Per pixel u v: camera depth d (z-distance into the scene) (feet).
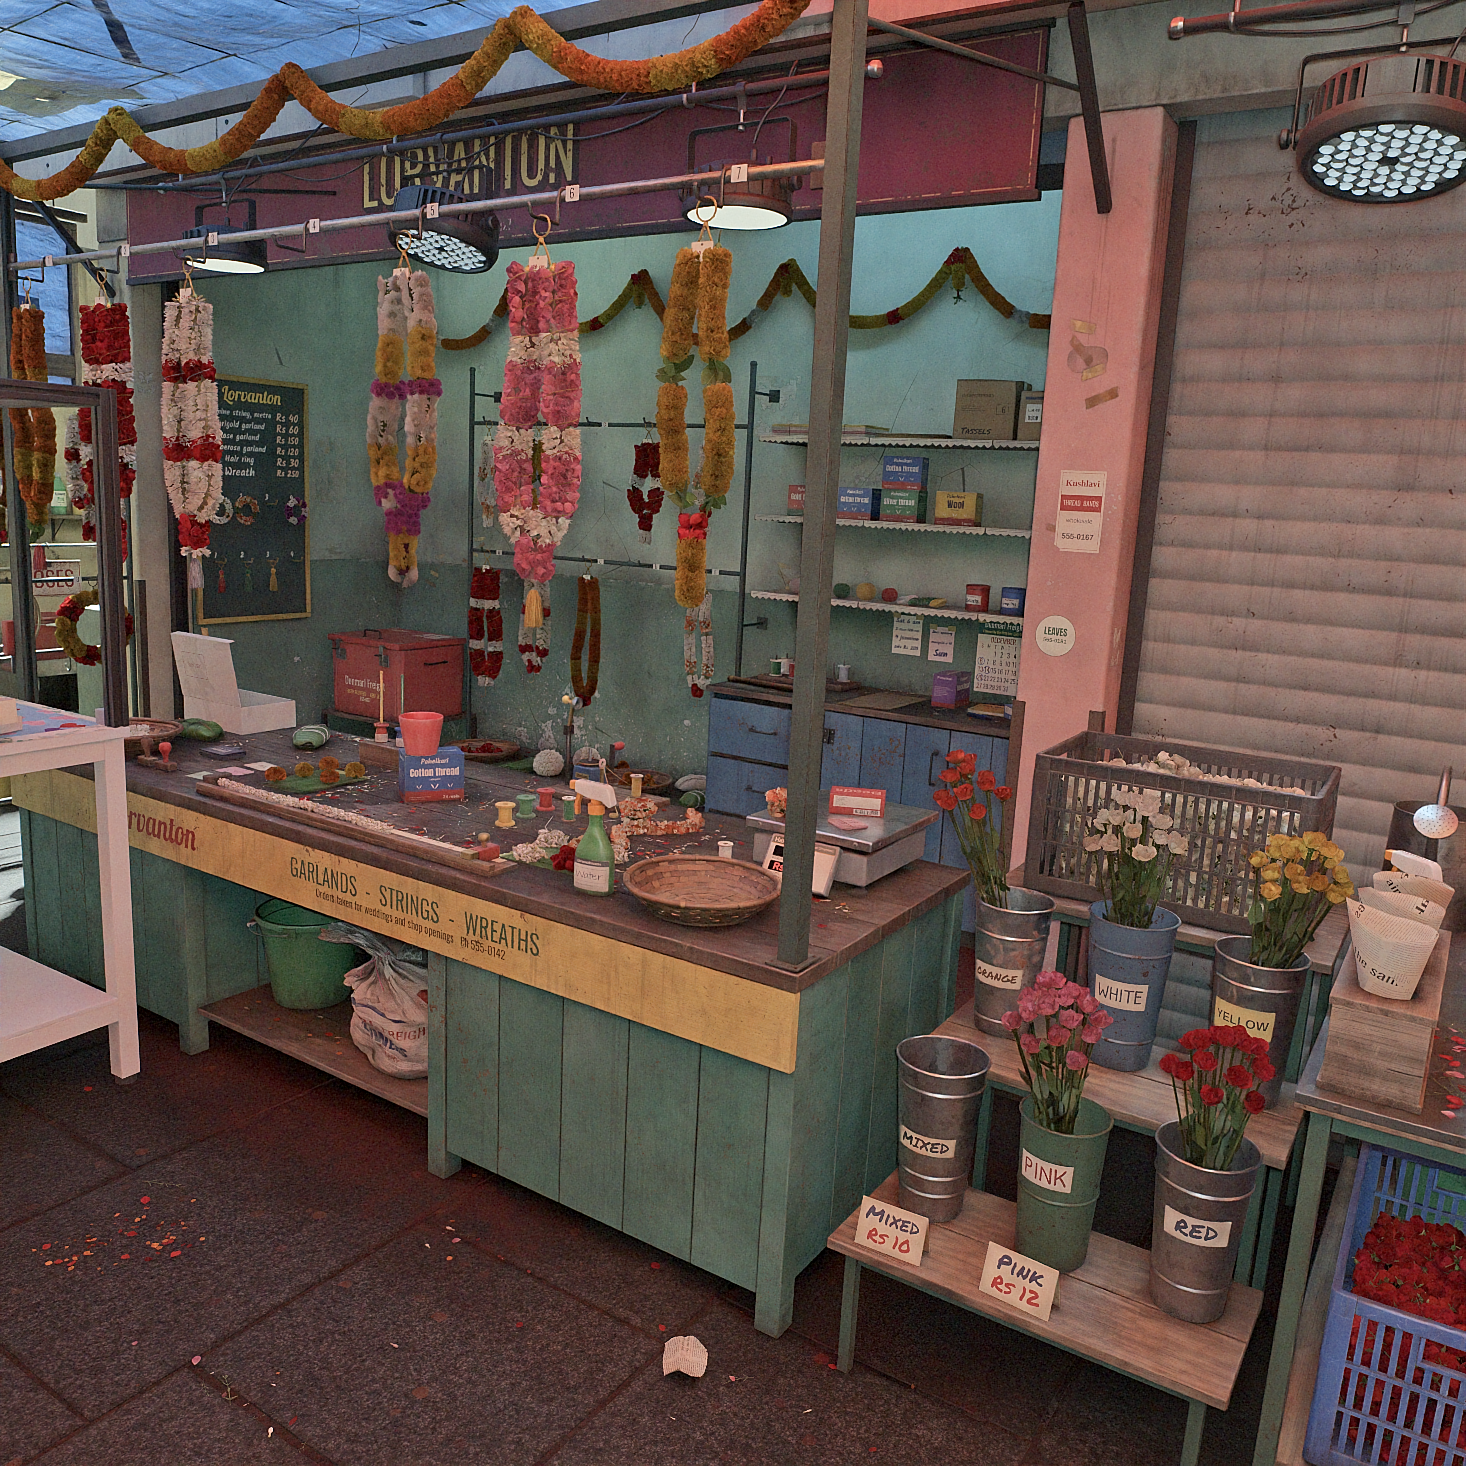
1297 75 8.131
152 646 16.742
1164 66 8.582
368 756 11.065
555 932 7.650
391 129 7.491
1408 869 6.498
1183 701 9.619
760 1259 7.163
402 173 12.634
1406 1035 5.118
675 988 7.173
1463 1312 5.900
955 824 7.450
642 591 17.473
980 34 9.152
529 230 11.803
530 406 7.168
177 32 10.476
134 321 15.849
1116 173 8.860
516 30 6.847
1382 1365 5.612
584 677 18.280
